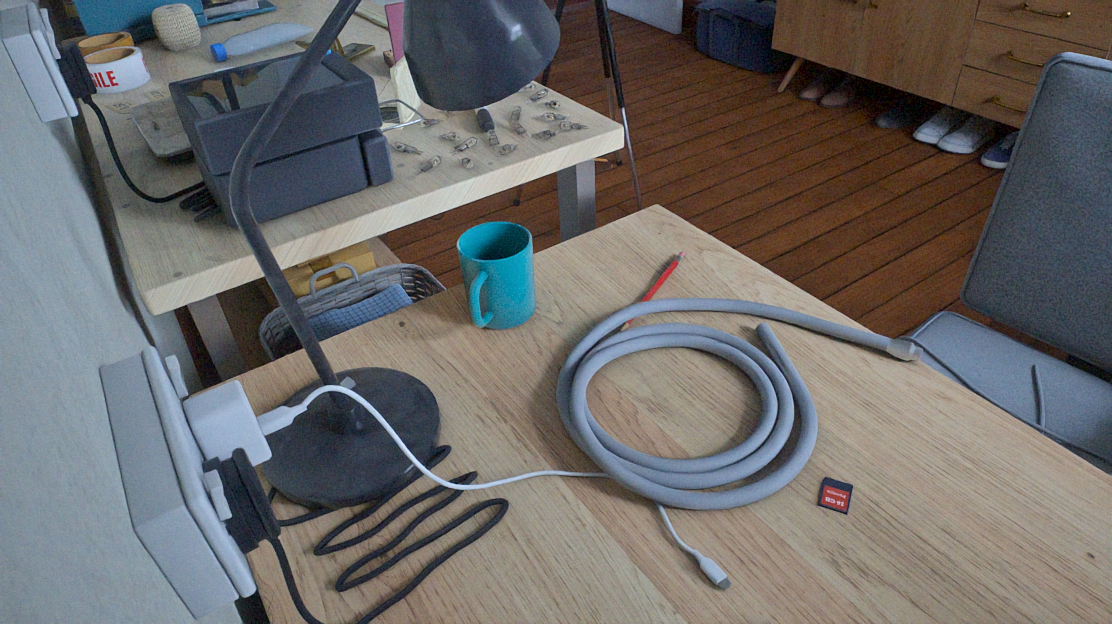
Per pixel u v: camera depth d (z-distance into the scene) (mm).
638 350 759
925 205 2386
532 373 747
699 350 761
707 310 810
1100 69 950
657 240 937
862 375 717
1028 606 515
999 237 1125
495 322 796
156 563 352
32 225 419
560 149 897
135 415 396
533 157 881
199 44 1357
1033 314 1125
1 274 301
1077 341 1086
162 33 1308
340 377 726
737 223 2357
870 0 2593
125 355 579
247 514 396
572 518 601
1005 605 517
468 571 567
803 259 2173
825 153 2727
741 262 886
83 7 1311
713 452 650
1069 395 1042
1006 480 605
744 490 597
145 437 382
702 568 552
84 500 278
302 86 506
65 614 205
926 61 2547
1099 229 1009
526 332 801
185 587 368
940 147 2675
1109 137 958
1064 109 991
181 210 823
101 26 1342
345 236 786
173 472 362
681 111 3115
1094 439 974
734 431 668
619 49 3821
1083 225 1023
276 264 544
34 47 659
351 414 651
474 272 760
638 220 979
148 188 874
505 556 576
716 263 888
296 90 503
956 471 616
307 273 1591
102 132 1030
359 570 572
